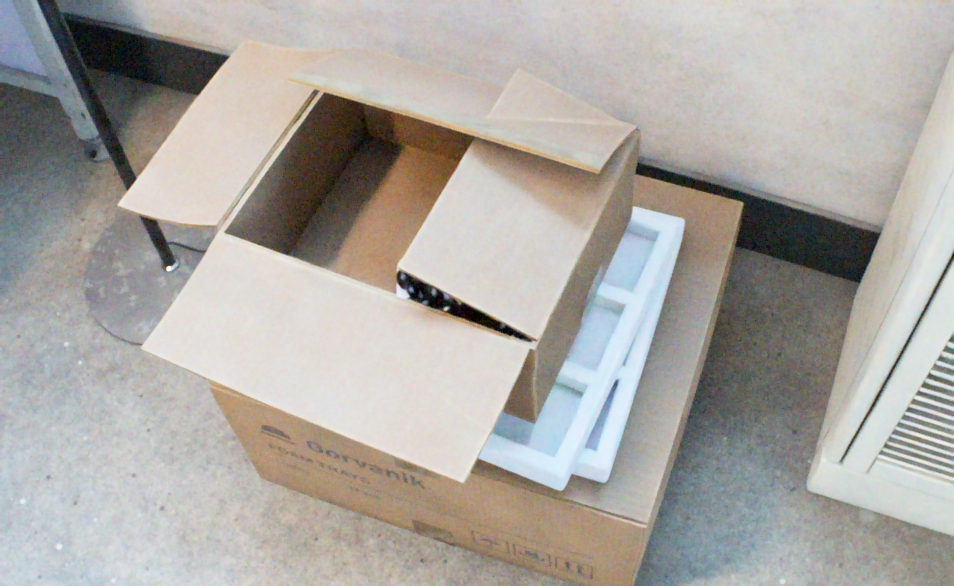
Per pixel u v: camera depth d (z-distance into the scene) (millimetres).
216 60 1525
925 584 1142
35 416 1317
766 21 1100
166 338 855
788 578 1159
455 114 905
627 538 992
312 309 865
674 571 1173
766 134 1239
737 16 1111
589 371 970
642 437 1007
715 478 1233
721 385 1301
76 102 1452
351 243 1055
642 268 1055
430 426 802
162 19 1511
